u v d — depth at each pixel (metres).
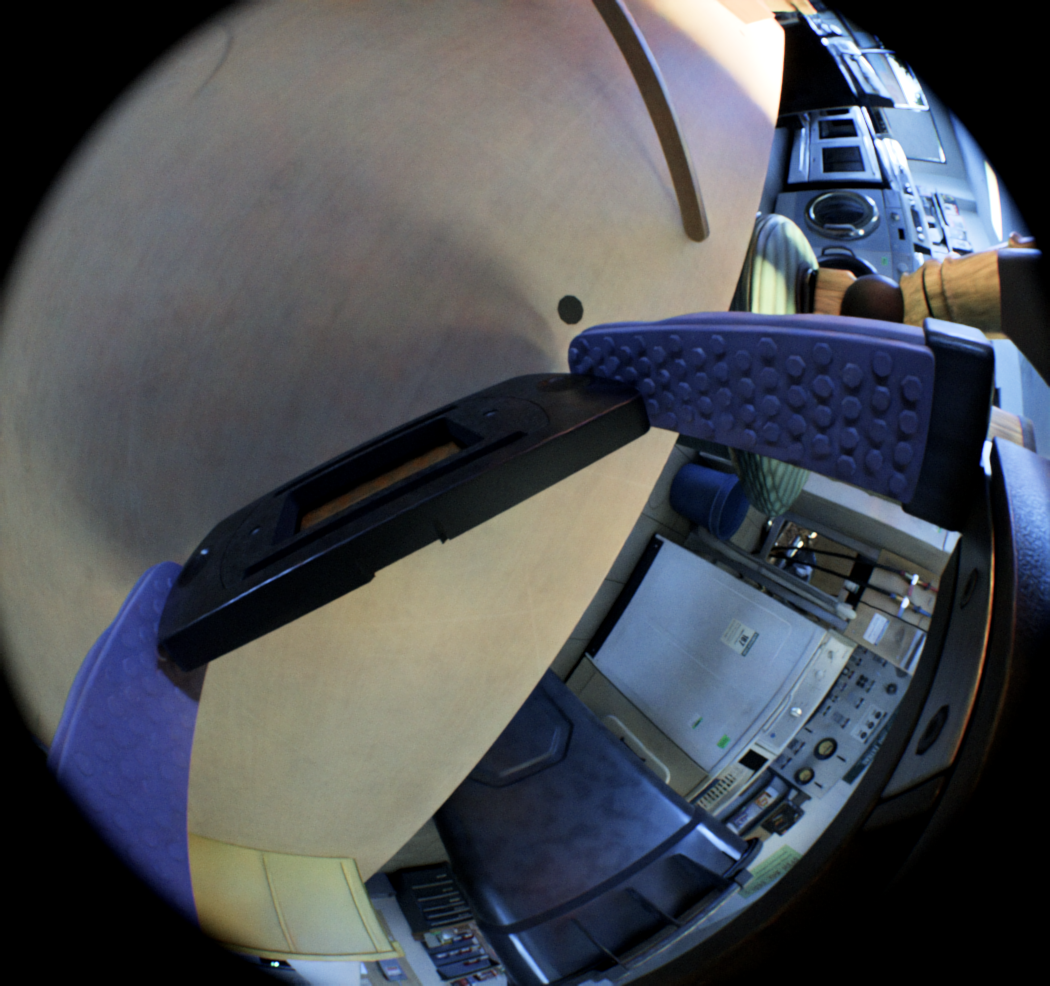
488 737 0.136
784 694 0.823
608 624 1.561
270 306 0.057
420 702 0.110
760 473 0.372
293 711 0.085
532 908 0.294
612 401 0.055
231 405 0.059
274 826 0.091
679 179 0.085
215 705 0.069
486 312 0.082
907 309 0.179
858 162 0.985
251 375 0.060
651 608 1.410
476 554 0.102
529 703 0.844
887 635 0.773
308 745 0.091
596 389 0.062
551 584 0.121
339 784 0.103
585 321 0.096
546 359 0.094
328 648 0.087
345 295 0.065
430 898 1.545
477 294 0.079
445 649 0.107
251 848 0.084
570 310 0.092
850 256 0.944
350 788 0.107
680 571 1.373
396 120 0.052
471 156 0.064
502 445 0.054
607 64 0.064
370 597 0.089
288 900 0.059
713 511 1.313
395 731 0.108
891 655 0.719
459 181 0.066
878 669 1.890
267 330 0.058
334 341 0.067
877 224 0.810
